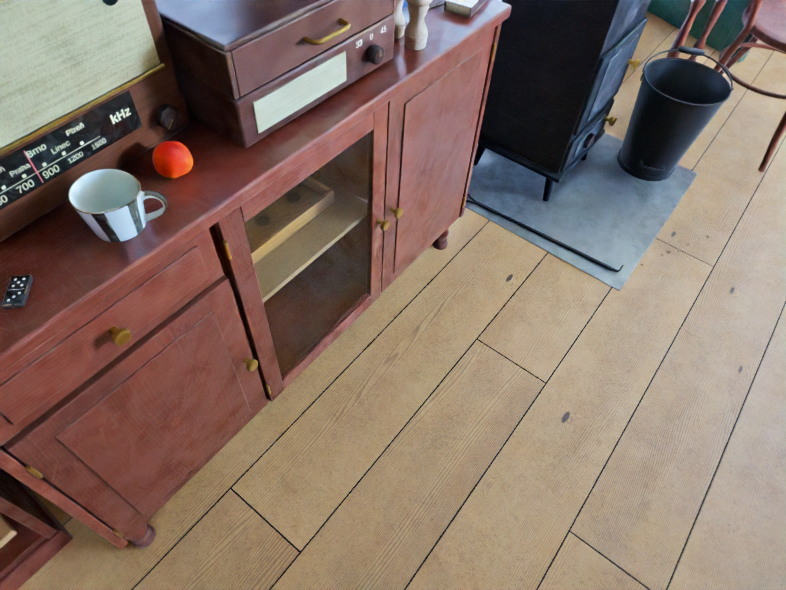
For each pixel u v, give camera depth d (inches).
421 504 53.02
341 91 39.66
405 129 46.02
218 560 49.24
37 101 26.61
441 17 47.03
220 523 51.14
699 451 57.60
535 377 62.09
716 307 69.43
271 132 35.71
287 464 54.78
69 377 30.18
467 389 60.79
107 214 27.94
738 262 74.32
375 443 56.52
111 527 41.90
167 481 44.58
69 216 30.99
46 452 31.98
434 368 62.20
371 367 61.91
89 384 32.16
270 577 48.59
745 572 50.63
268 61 32.28
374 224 50.60
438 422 58.25
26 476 31.46
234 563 49.15
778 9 81.12
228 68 30.33
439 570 49.56
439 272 70.92
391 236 55.46
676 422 59.51
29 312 26.98
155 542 49.90
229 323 40.25
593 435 58.15
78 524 50.53
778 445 58.43
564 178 83.06
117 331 30.27
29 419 29.64
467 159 61.22
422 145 50.11
